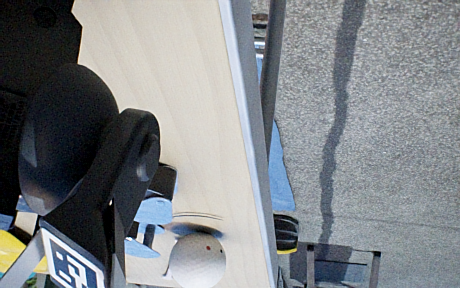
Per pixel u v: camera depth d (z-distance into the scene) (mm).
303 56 1486
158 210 342
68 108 138
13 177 155
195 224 432
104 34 217
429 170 2031
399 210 2437
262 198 373
